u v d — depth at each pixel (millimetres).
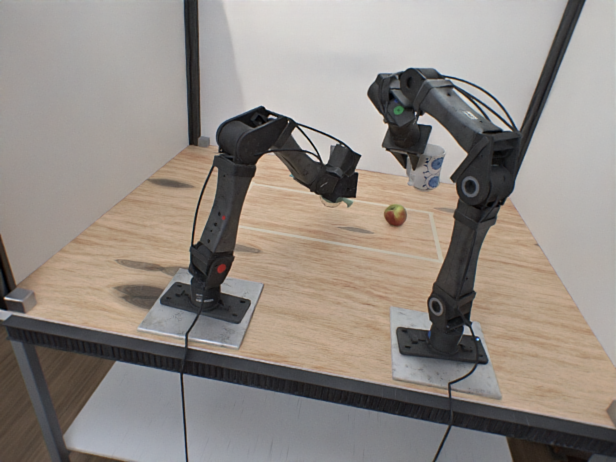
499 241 1376
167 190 1408
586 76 1268
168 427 1257
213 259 856
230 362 827
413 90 823
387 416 1379
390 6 1465
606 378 906
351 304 1017
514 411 807
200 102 1724
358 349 893
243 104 1705
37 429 1433
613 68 1137
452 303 819
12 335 856
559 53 1439
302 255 1172
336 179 1018
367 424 1345
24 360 957
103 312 898
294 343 886
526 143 1593
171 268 1054
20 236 923
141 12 1250
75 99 1026
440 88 789
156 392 1354
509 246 1355
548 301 1122
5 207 868
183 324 882
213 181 1509
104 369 1670
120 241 1127
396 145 973
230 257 888
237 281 1024
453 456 1285
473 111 763
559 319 1062
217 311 913
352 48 1547
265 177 1591
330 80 1613
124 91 1231
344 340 911
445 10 1448
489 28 1458
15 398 1520
